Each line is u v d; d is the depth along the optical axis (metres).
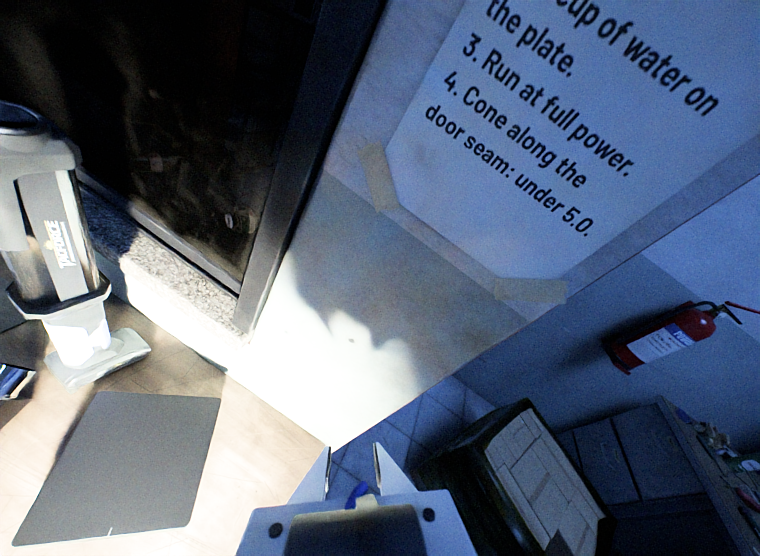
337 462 1.258
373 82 0.168
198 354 0.448
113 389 0.370
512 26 0.134
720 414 1.439
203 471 0.331
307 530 0.099
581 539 1.097
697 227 1.090
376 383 0.322
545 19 0.129
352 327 0.287
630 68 0.128
